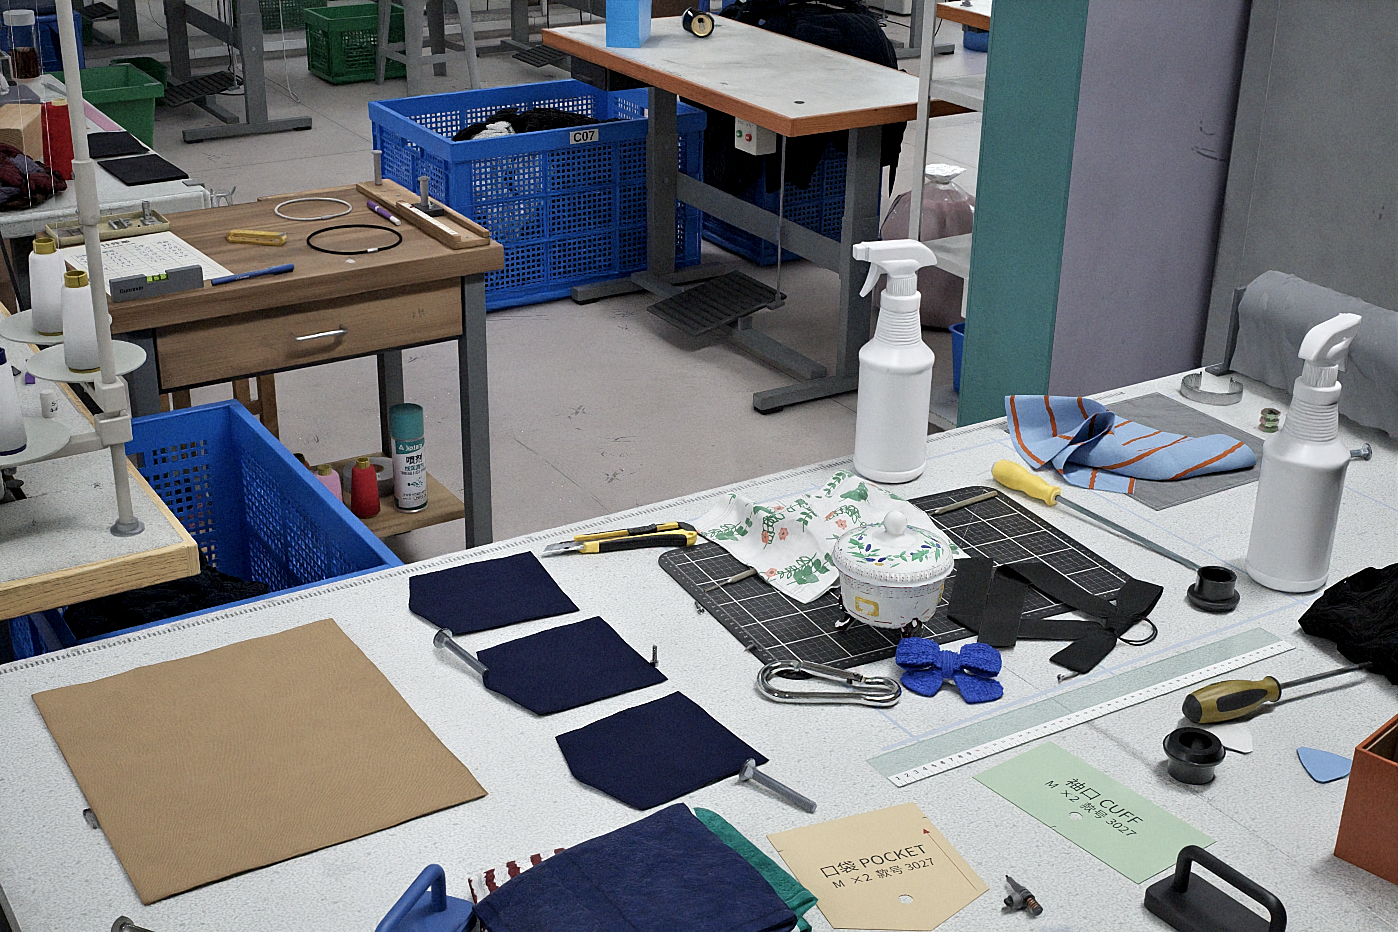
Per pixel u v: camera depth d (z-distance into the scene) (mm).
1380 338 2276
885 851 1502
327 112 7264
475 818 1535
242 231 3201
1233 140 3679
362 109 7322
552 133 4981
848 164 4350
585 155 5083
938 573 1761
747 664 1778
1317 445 1870
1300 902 1450
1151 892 1433
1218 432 2333
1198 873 1483
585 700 1704
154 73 7240
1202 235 3814
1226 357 2532
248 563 3072
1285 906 1445
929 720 1690
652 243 5238
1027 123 3603
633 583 1928
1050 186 3584
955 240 4246
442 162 4940
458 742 1642
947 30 9109
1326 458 1866
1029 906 1429
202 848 1483
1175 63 3588
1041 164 3593
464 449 3381
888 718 1691
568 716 1685
